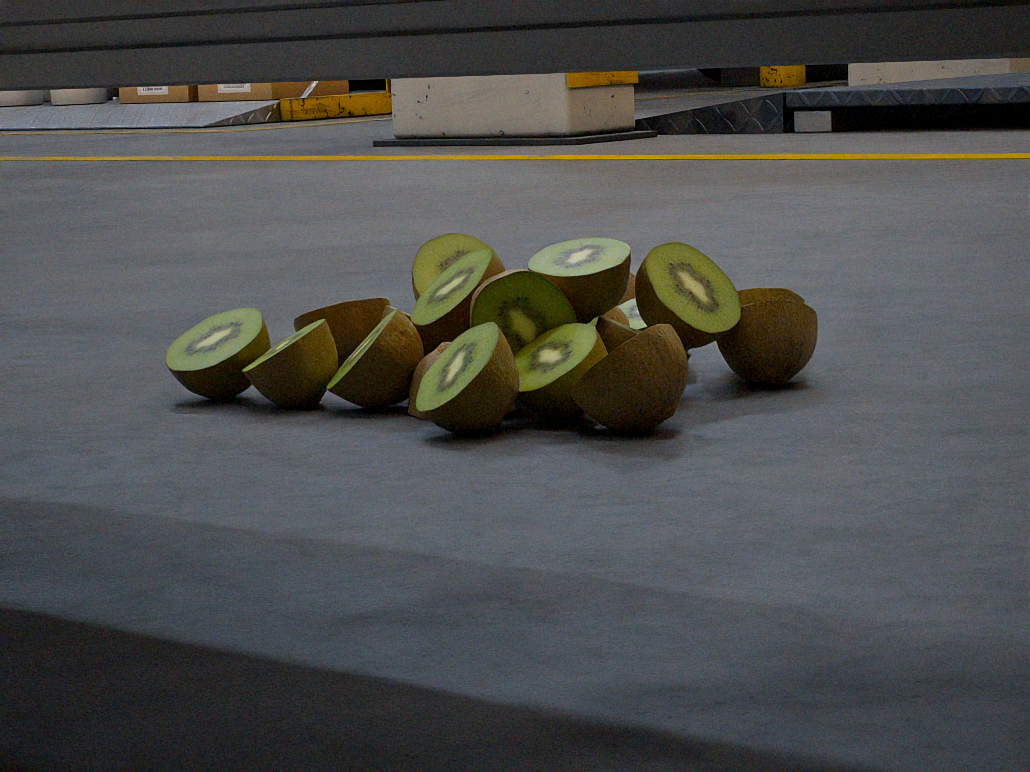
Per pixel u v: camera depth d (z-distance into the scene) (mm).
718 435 1114
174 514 983
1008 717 645
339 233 2425
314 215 2702
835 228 2215
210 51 881
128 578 866
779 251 2013
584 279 1210
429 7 820
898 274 1787
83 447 1163
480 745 641
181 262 2170
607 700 679
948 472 997
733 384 1272
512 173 3366
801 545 870
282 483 1042
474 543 899
